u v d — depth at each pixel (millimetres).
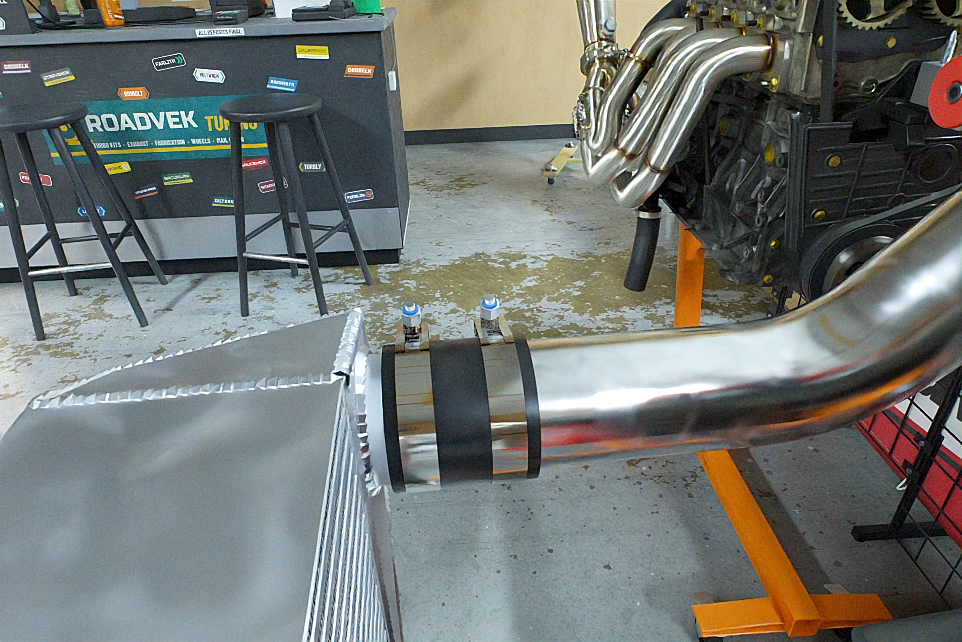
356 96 2230
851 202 832
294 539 206
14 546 208
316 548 203
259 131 2276
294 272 2552
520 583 1281
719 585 1263
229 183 2371
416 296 2381
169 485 230
